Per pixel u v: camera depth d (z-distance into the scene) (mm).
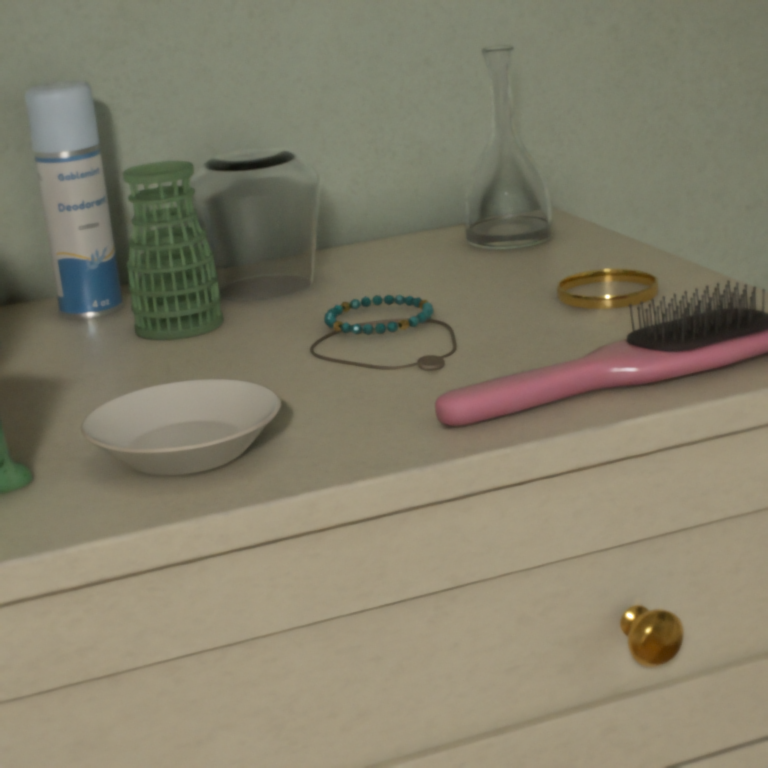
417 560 860
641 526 905
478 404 875
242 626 834
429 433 877
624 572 920
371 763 895
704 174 1402
